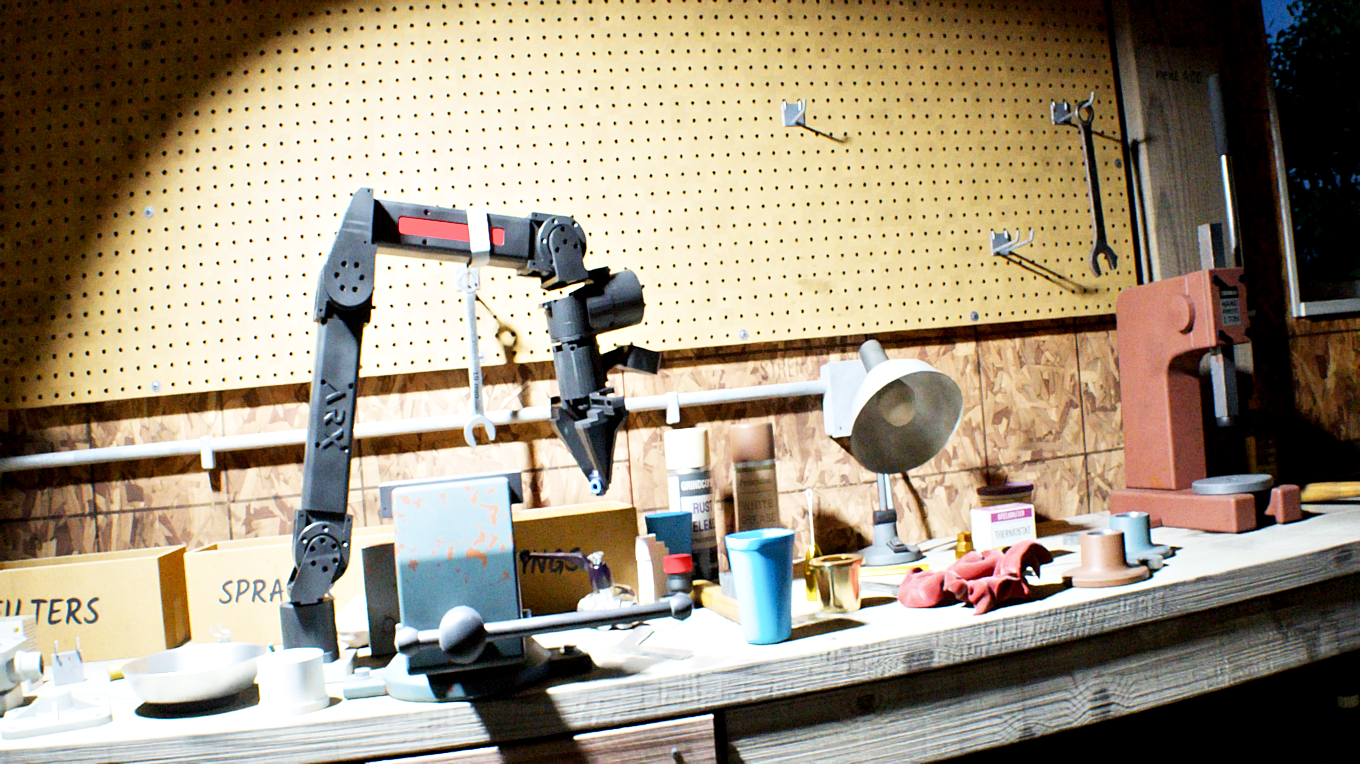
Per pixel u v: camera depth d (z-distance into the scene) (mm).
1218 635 1134
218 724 899
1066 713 1082
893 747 1034
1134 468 1623
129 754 861
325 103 1496
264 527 1475
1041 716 1075
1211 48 1831
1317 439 1924
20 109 1388
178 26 1448
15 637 1060
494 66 1557
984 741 1058
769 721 1005
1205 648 1129
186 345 1438
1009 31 1766
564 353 1216
